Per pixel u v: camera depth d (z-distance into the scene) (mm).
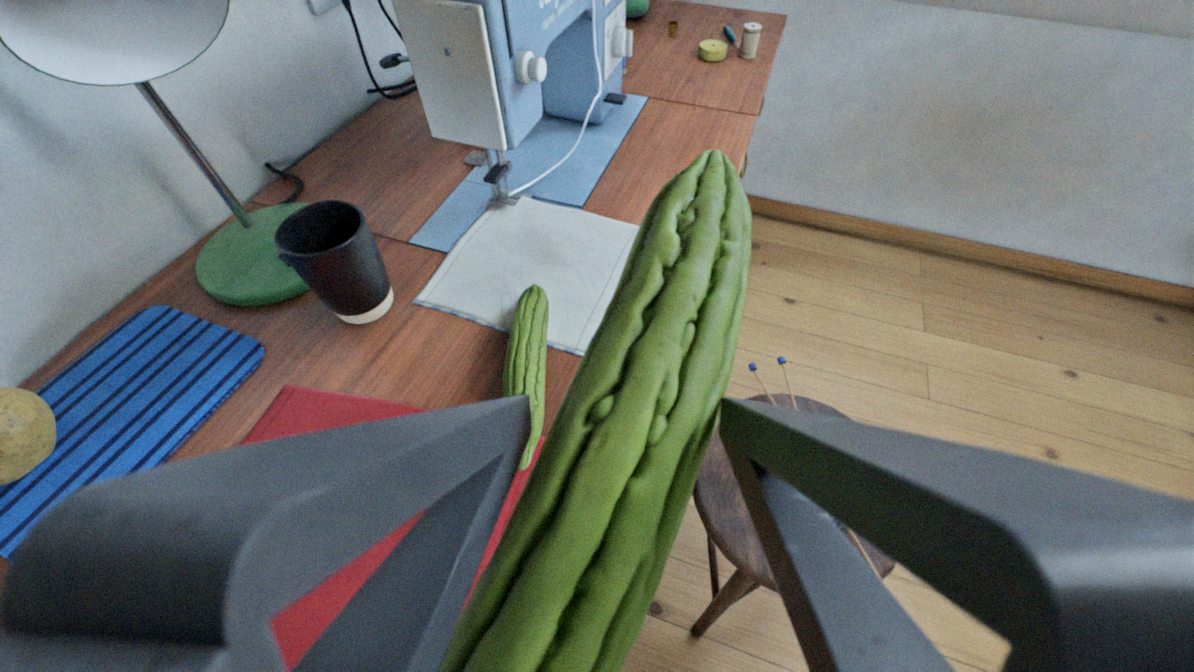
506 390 402
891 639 64
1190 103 1126
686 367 103
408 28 404
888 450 58
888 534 50
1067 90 1190
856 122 1417
